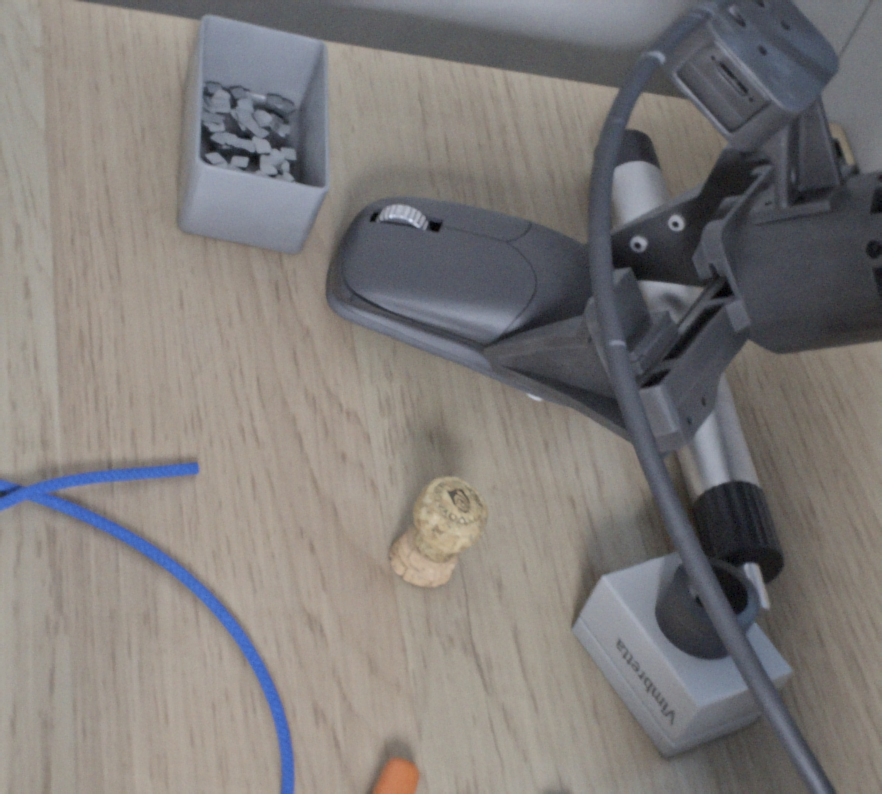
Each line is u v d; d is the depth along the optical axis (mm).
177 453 786
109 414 789
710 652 752
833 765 782
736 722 771
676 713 750
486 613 780
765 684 508
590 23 1147
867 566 853
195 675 725
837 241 761
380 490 804
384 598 771
